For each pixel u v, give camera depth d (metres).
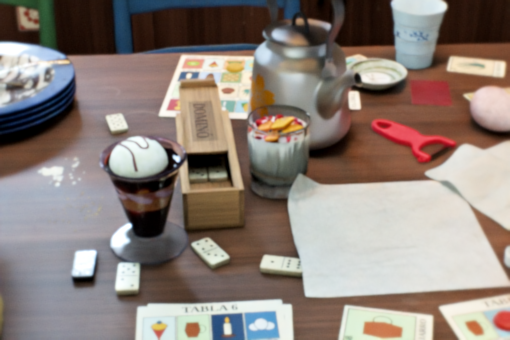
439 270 0.972
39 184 1.139
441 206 1.085
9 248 1.014
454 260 0.988
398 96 1.363
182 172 1.060
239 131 1.264
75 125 1.283
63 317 0.907
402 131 1.244
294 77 1.146
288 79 1.149
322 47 1.156
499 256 0.996
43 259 0.996
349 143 1.231
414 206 1.086
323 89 1.147
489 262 0.984
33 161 1.192
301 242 1.019
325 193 1.113
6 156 1.204
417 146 1.205
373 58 1.493
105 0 2.743
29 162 1.189
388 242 1.020
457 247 1.010
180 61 1.482
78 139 1.246
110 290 0.946
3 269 0.979
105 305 0.924
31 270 0.978
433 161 1.186
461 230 1.040
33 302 0.928
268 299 0.932
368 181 1.141
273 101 1.170
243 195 1.031
